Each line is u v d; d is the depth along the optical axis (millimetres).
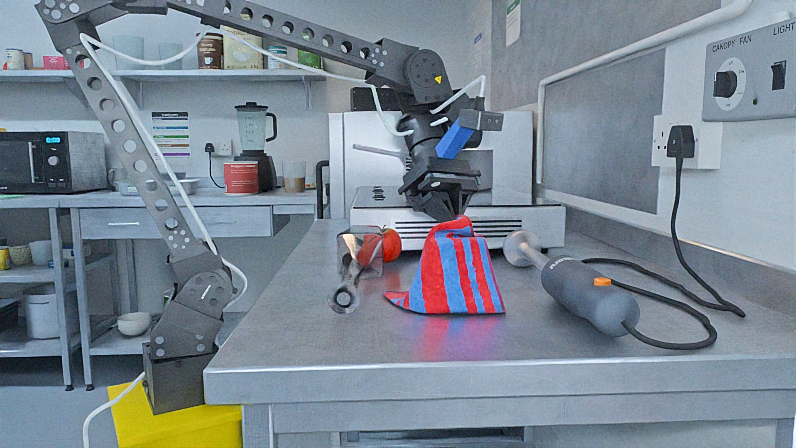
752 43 724
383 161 1773
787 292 714
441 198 802
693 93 948
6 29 3062
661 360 590
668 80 1027
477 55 2842
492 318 728
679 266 965
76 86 3005
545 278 794
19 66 2891
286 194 2689
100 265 3250
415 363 581
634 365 589
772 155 763
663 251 1017
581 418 625
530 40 1902
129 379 2841
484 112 728
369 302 808
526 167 1795
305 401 579
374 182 1780
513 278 946
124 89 3130
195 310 738
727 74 762
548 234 1130
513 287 886
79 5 656
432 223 1116
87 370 2700
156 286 3280
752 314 736
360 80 848
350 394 579
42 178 2716
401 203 1173
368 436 2261
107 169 3182
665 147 978
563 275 739
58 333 2852
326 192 1863
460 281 749
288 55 3145
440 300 740
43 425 2374
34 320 2825
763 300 758
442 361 584
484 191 1465
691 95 954
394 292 840
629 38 1176
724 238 870
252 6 741
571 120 1523
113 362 3069
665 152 974
